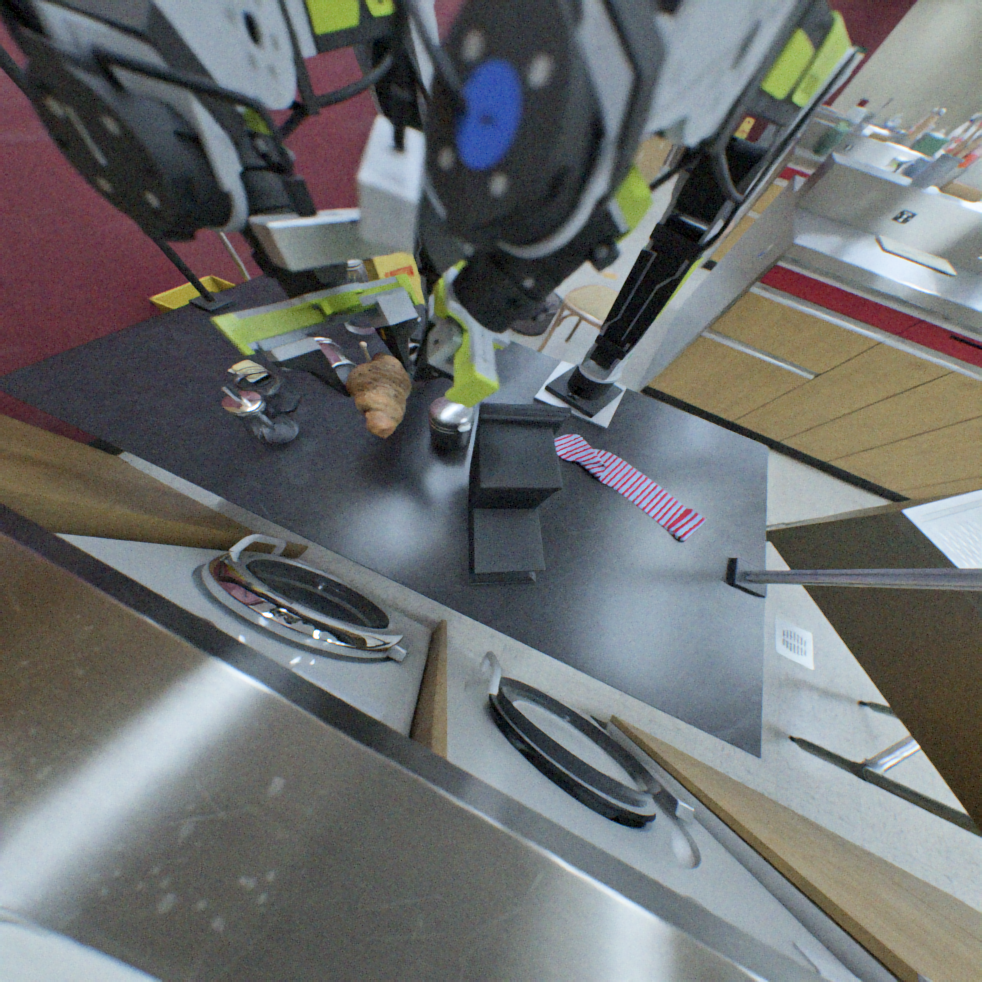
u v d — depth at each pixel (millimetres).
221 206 170
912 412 1227
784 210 1338
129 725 177
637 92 86
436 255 164
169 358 524
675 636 423
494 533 343
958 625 600
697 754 925
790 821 671
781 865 420
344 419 519
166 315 574
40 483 454
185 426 463
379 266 1234
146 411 465
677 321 2068
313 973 145
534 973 156
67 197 705
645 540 495
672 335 1886
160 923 145
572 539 474
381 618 672
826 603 807
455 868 170
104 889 148
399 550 421
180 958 142
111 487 625
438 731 289
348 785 179
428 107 99
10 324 743
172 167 142
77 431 969
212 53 135
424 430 536
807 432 1505
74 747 169
